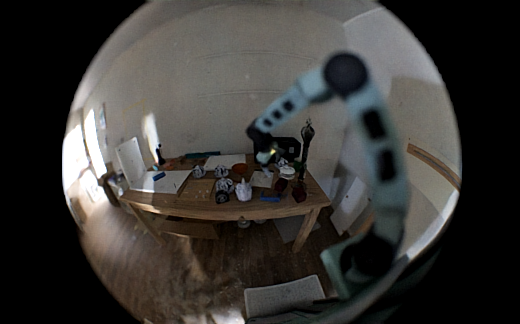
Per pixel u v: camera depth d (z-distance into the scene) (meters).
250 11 0.513
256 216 0.635
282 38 0.714
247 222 1.234
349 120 1.093
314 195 0.656
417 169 0.336
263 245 1.062
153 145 1.068
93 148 0.860
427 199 0.218
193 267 0.755
